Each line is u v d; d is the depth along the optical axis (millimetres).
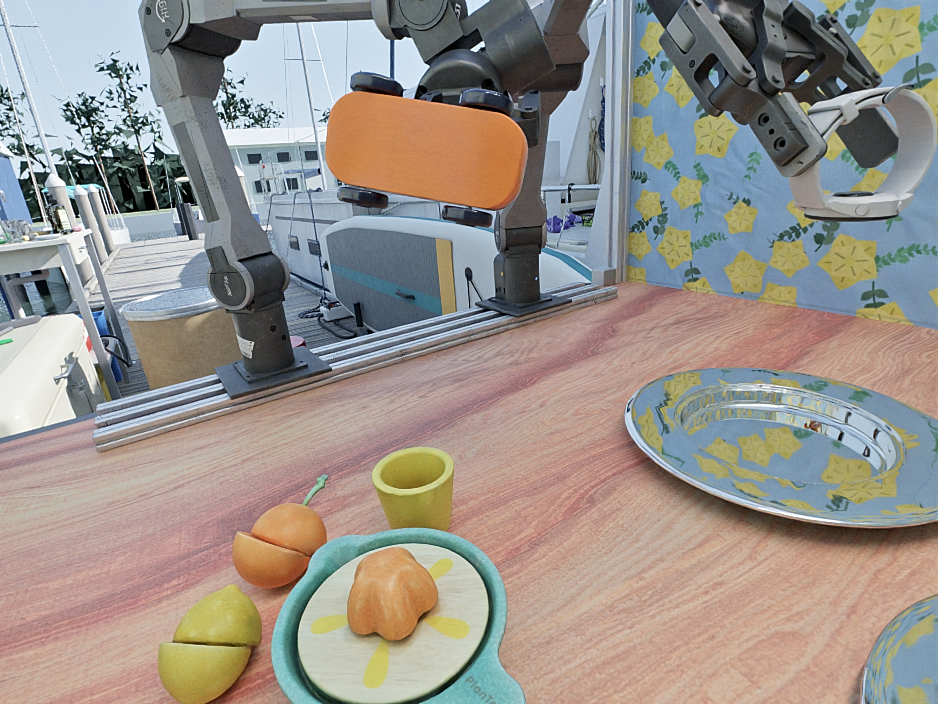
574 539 340
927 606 238
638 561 316
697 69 247
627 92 945
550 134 3717
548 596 296
